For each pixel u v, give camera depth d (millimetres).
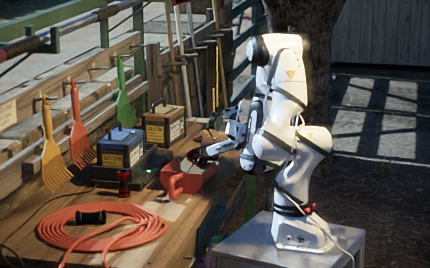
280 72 2657
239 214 5026
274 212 2743
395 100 7680
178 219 2695
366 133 6658
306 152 2643
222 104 6026
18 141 2900
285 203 2692
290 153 2628
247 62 7220
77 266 2385
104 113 3264
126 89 3626
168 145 3413
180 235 2571
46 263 2404
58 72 2933
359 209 5096
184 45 4464
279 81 2657
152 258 2412
